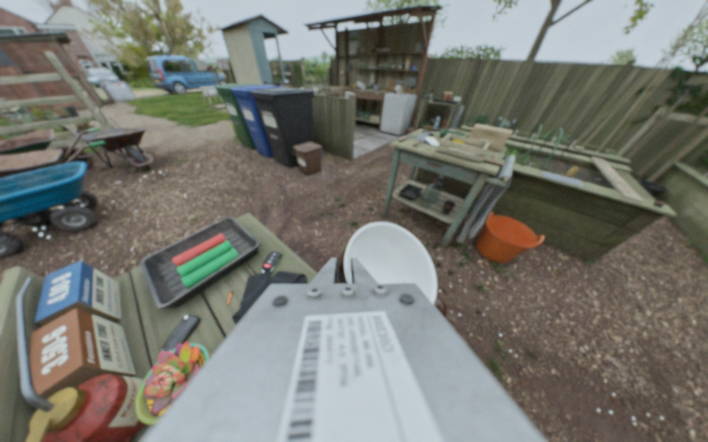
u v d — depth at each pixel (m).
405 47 3.728
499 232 1.600
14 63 5.189
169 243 1.572
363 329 0.057
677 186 2.117
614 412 0.799
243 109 2.703
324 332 0.055
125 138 2.357
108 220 1.783
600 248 1.409
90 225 1.667
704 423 0.746
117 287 0.415
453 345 0.051
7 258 1.375
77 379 0.235
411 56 3.742
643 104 2.309
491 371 0.915
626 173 1.571
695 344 1.003
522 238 1.453
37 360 0.233
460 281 1.341
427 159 1.306
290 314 0.064
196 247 0.473
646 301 1.224
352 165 2.923
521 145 2.020
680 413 0.785
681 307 1.183
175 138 3.849
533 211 1.596
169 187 2.274
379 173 2.701
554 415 0.804
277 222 1.815
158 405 0.217
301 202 2.090
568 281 1.359
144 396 0.227
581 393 0.857
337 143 3.079
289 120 2.340
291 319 0.061
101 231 1.647
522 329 1.090
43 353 0.240
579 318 1.139
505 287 1.314
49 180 1.627
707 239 1.601
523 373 0.926
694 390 0.844
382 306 0.069
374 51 4.155
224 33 3.848
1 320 0.244
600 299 1.234
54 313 0.284
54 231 1.642
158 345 0.335
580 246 1.490
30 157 2.004
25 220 1.550
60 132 3.570
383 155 3.293
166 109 6.426
